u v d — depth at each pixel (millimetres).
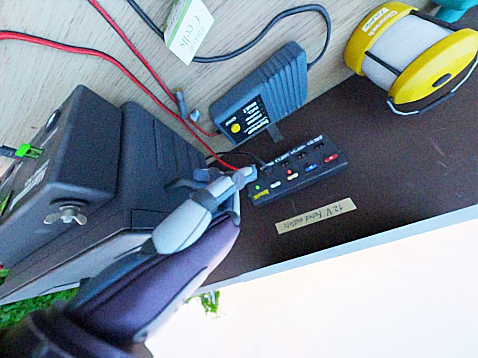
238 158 400
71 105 158
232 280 315
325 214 272
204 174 131
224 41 207
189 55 169
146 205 163
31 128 228
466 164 211
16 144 241
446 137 228
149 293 61
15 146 243
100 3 151
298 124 347
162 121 283
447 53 172
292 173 282
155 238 74
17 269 221
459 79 240
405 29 200
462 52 170
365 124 283
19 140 237
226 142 389
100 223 150
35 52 165
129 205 149
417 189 226
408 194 229
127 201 150
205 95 265
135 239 144
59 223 164
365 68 250
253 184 313
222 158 427
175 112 275
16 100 195
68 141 137
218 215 94
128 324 56
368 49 233
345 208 261
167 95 246
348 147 286
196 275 77
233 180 101
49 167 123
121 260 70
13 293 196
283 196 307
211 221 89
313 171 265
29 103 202
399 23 206
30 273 190
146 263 67
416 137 244
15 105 199
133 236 135
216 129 340
